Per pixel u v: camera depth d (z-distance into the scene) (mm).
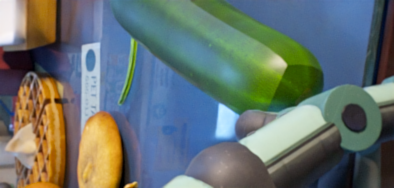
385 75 204
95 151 421
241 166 94
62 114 546
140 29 263
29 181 619
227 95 212
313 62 200
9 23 625
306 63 197
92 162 425
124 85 392
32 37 541
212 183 93
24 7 539
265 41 204
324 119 104
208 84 224
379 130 107
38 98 574
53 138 533
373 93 111
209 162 96
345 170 115
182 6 246
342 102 106
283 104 195
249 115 150
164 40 249
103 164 404
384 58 204
